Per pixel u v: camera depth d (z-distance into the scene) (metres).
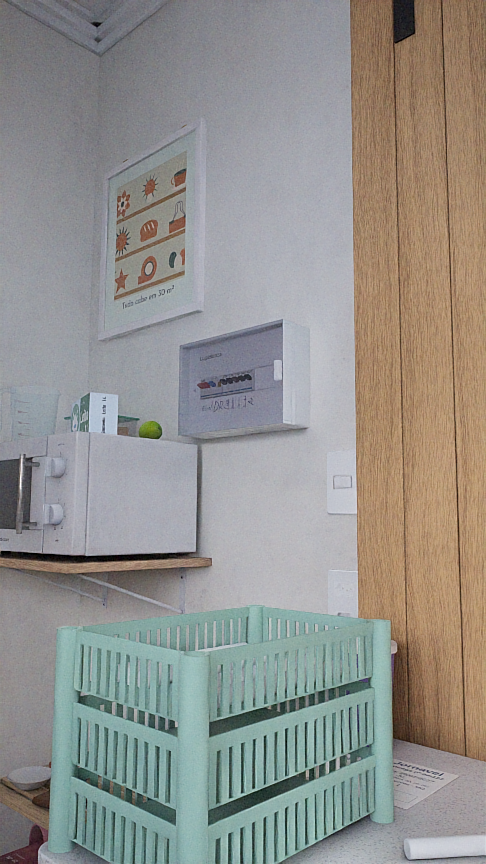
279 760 0.677
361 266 1.267
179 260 1.732
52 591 1.851
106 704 0.775
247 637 0.952
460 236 1.133
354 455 1.308
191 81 1.785
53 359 1.911
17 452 1.505
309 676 0.721
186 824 0.580
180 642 0.861
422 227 1.185
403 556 1.149
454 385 1.116
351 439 1.329
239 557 1.504
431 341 1.152
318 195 1.446
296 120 1.511
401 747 1.051
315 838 0.713
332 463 1.342
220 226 1.652
